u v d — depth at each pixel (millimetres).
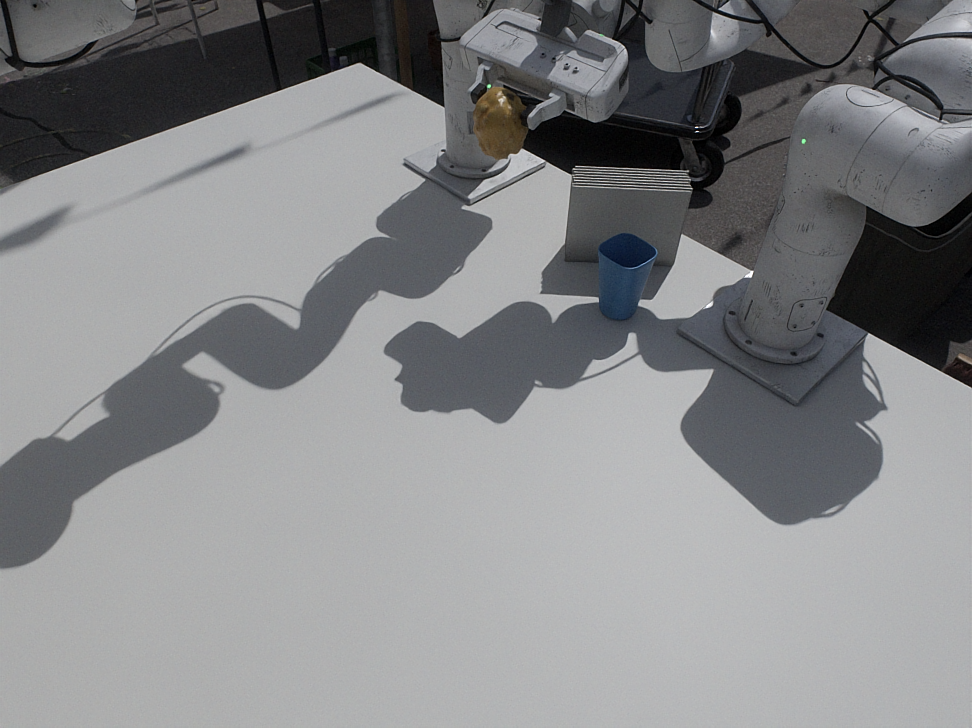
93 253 1030
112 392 842
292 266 1010
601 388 847
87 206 1114
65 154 2904
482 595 665
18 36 555
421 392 843
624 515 725
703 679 612
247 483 752
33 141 2978
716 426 807
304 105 1354
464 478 757
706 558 692
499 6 950
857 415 819
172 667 618
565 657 625
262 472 762
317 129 1288
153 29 3819
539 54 753
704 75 2383
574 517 724
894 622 647
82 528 714
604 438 795
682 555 694
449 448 785
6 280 987
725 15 751
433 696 602
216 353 888
